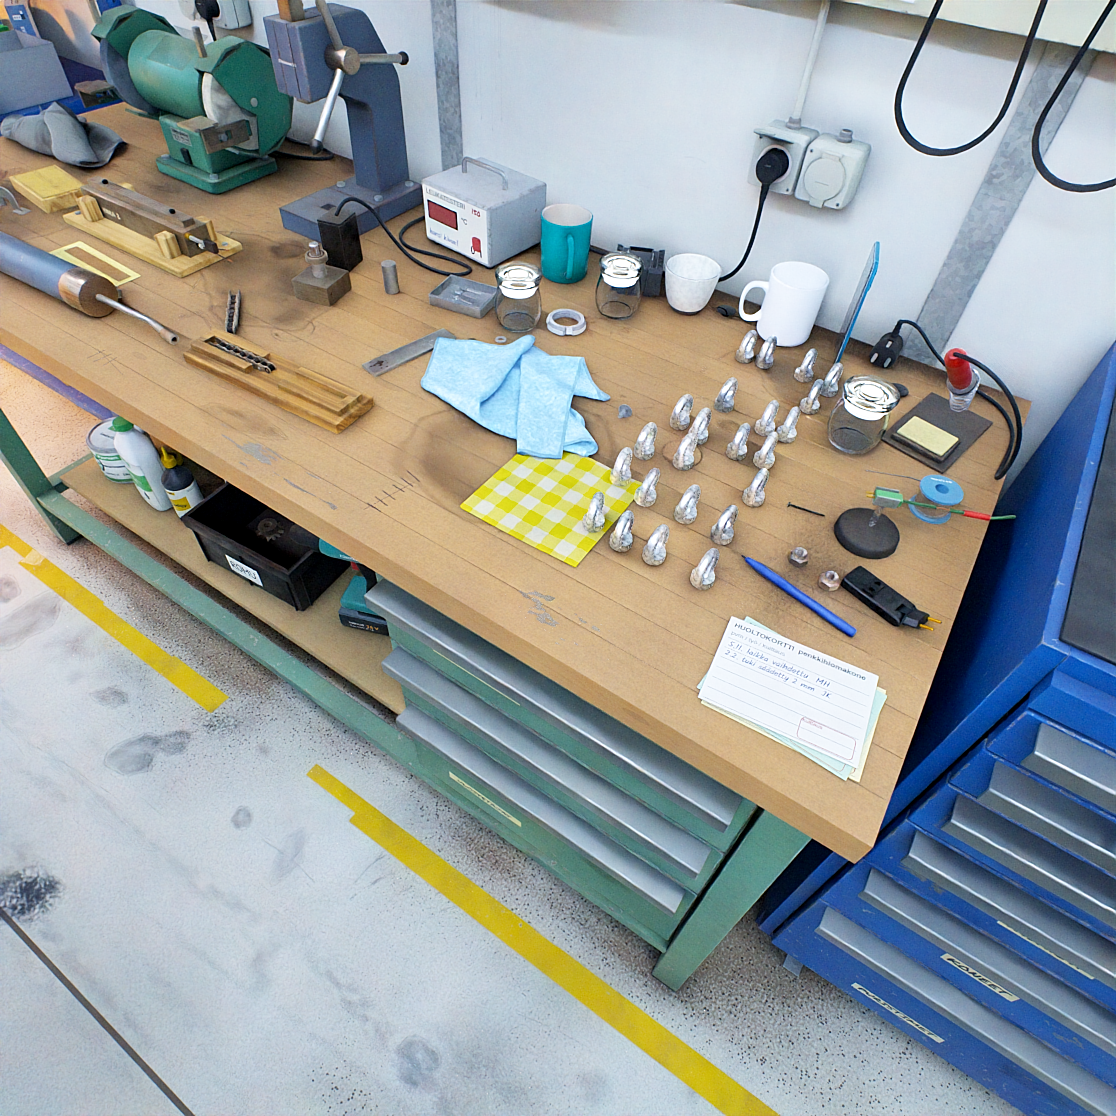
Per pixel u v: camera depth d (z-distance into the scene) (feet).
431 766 4.127
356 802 4.816
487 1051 3.948
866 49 2.883
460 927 4.348
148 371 3.132
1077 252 2.905
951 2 2.537
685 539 2.629
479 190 3.710
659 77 3.390
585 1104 3.816
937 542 2.680
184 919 4.305
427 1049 3.941
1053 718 1.985
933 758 2.443
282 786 4.866
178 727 5.110
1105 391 2.719
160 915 4.312
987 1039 3.085
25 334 3.269
